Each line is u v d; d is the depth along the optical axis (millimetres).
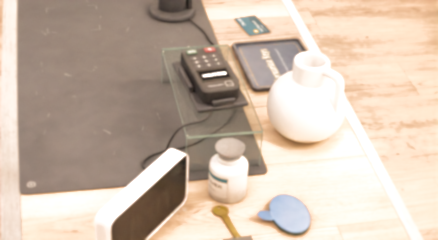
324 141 1658
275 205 1484
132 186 1349
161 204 1419
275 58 1886
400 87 3348
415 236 1449
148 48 1898
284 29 2005
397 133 3096
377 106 3230
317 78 1571
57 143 1603
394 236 1447
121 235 1332
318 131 1591
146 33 1951
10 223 1421
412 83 3377
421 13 3870
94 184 1514
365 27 3726
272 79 1816
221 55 1654
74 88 1756
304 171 1580
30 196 1481
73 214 1450
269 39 1963
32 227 1417
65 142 1607
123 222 1323
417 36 3691
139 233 1384
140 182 1357
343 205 1507
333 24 3730
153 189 1374
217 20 2023
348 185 1553
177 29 1973
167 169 1390
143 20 2000
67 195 1489
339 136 1674
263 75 1827
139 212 1359
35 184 1504
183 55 1647
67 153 1581
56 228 1419
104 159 1573
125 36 1936
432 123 3159
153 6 2031
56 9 2026
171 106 1721
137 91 1759
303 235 1440
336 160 1611
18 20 1975
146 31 1959
